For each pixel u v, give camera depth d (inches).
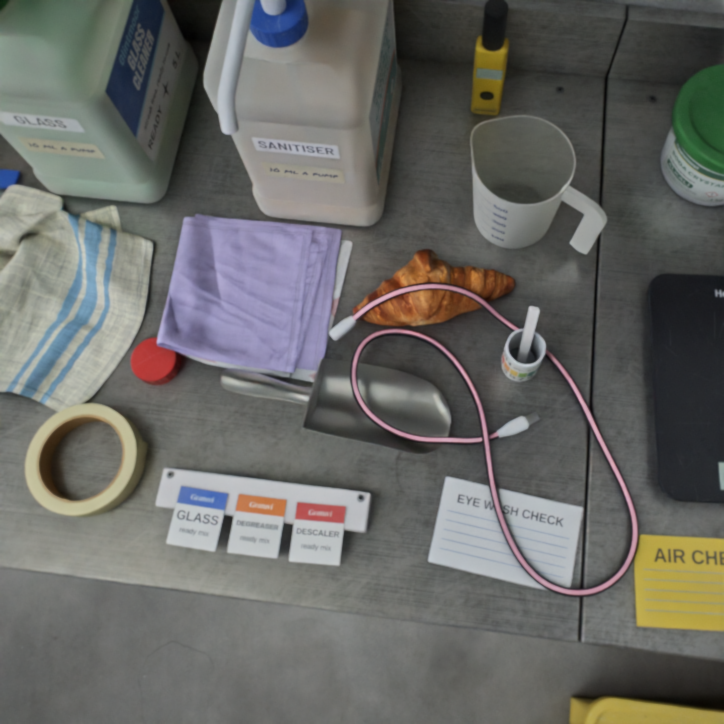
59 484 29.42
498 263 32.39
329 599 27.96
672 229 32.86
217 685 58.91
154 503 29.15
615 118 34.74
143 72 30.22
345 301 31.86
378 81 28.30
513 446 29.79
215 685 58.92
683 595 27.83
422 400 30.25
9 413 30.36
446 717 58.07
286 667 59.31
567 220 33.04
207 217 32.71
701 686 58.64
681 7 31.95
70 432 30.09
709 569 28.13
